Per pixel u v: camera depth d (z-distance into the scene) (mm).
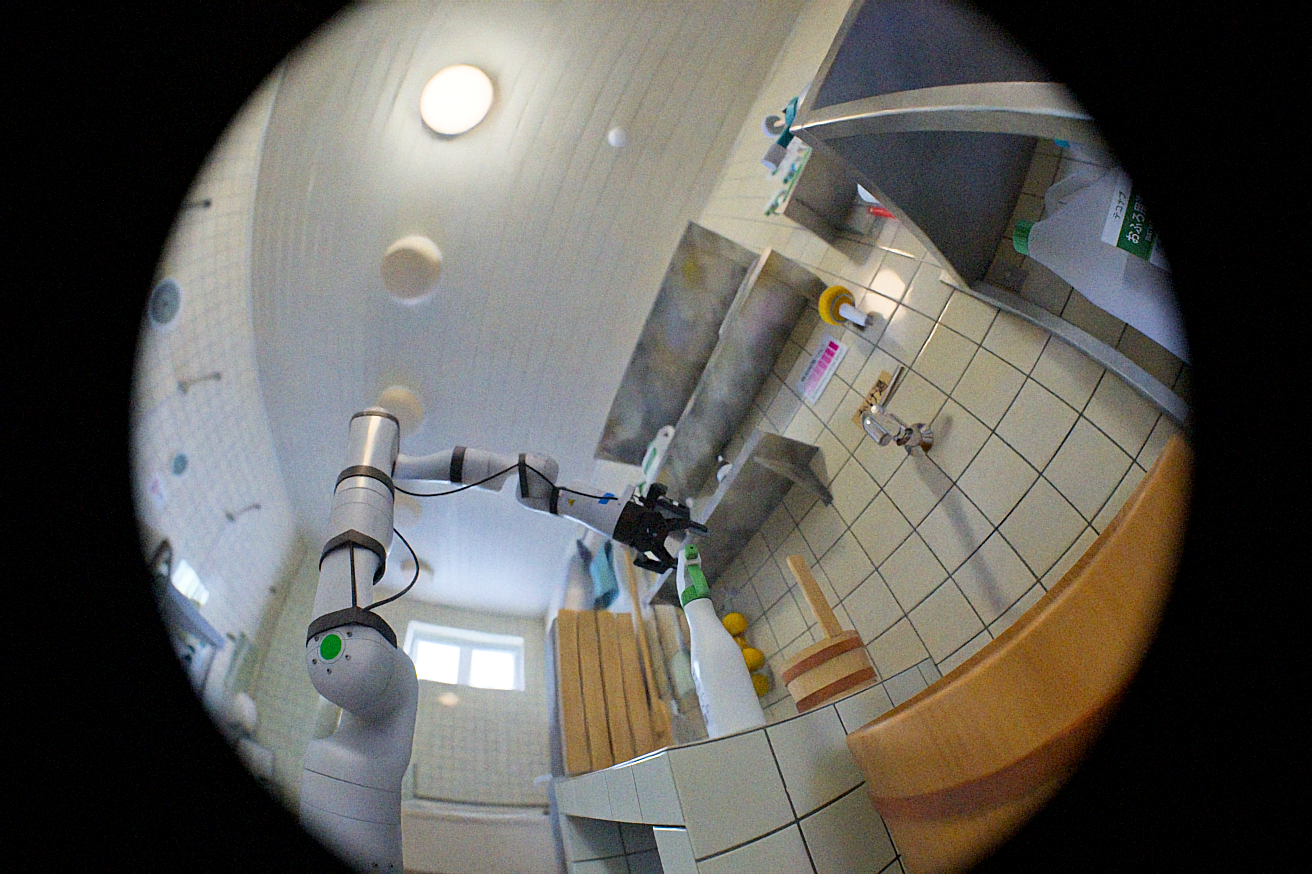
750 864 137
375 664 204
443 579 2852
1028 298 336
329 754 126
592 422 2228
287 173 878
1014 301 339
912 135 270
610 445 1398
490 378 1906
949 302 474
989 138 264
